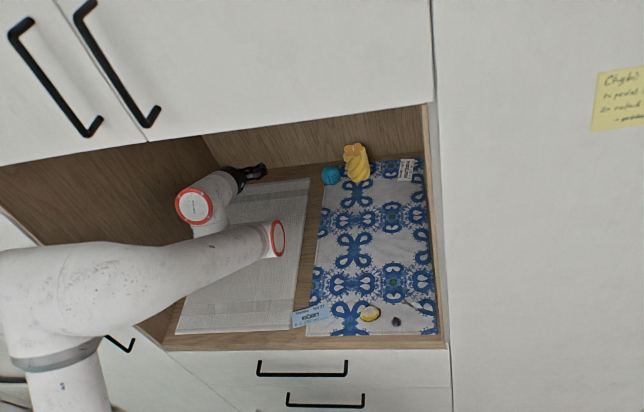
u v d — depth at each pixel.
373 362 0.996
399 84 0.432
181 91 0.462
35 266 0.489
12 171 0.680
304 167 1.353
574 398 1.084
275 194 1.293
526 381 1.010
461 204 0.560
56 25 0.411
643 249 0.597
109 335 0.933
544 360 0.910
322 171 1.242
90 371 0.541
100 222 0.873
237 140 1.309
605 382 0.988
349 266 1.056
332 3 0.376
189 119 0.490
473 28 0.382
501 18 0.372
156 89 0.462
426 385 1.080
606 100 0.421
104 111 0.492
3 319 0.494
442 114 0.455
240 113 0.477
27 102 0.489
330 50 0.410
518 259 0.641
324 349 0.966
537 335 0.823
